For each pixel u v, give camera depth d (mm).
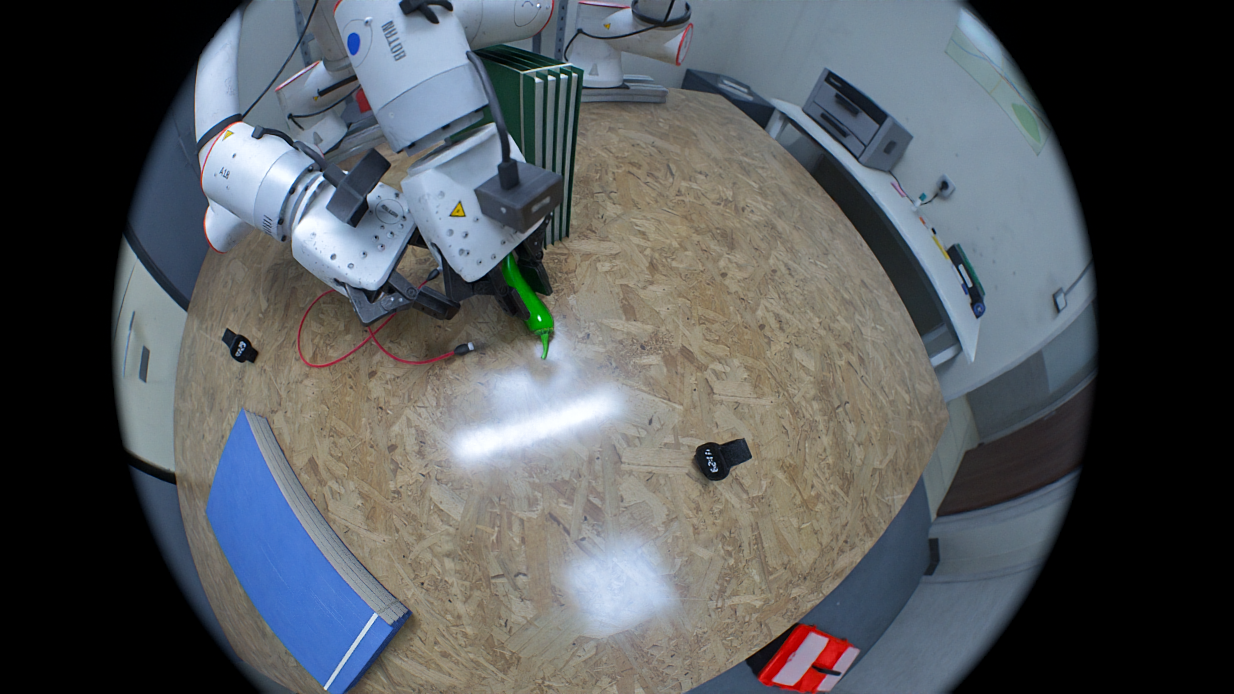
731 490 295
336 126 387
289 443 230
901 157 797
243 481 150
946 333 847
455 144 171
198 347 214
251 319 275
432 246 212
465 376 309
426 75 115
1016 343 424
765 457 315
